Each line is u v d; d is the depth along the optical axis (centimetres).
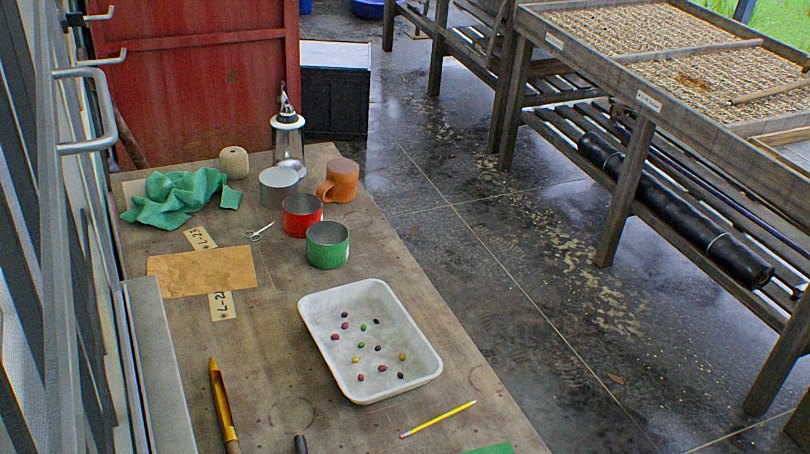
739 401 244.5
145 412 85.0
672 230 271.3
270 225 165.8
